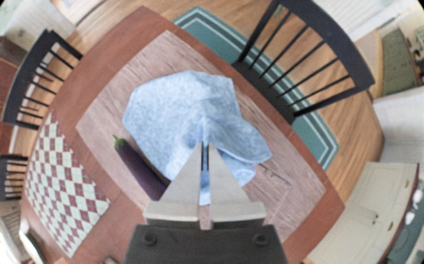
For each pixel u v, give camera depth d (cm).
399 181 56.7
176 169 25.4
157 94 29.9
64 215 26.9
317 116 114.2
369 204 82.2
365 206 85.9
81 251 26.6
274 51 114.4
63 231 26.3
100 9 103.4
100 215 28.5
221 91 31.3
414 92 46.0
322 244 101.1
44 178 26.8
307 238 32.4
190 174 10.8
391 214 48.0
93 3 102.7
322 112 115.7
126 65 30.7
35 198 25.4
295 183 32.6
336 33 24.1
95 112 29.7
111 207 29.0
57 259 23.9
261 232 5.7
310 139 112.5
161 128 30.1
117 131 30.0
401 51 76.0
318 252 96.8
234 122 26.2
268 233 5.6
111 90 30.2
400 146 91.9
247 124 26.0
